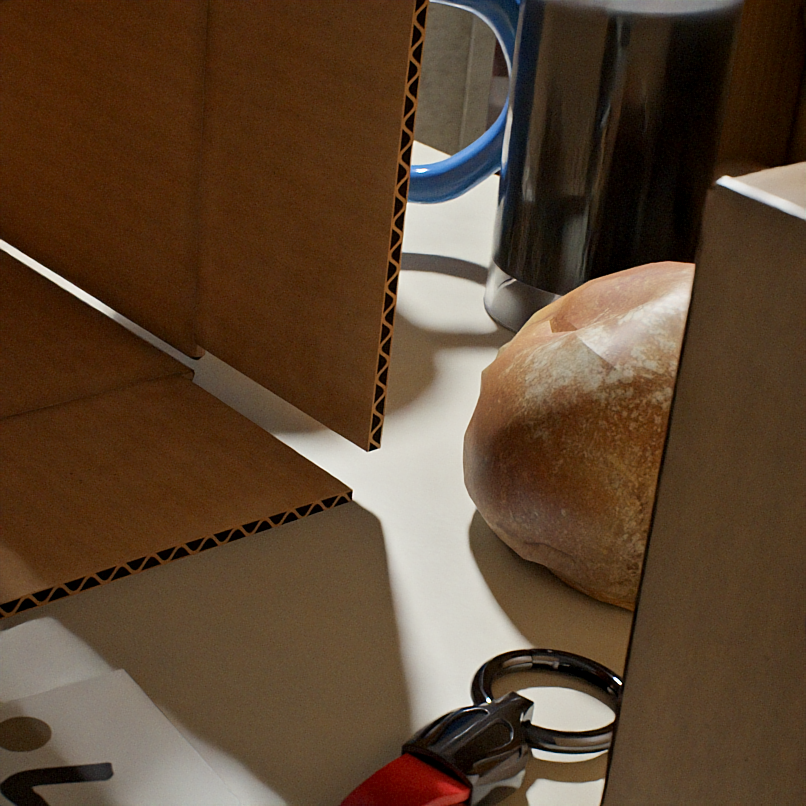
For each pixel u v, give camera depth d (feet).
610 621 1.250
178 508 1.309
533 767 1.090
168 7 1.428
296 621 1.214
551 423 1.236
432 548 1.319
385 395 1.351
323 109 1.308
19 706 1.090
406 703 1.139
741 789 0.835
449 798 1.014
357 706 1.131
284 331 1.409
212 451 1.395
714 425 0.799
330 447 1.451
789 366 0.757
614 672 1.166
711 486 0.808
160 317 1.546
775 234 0.749
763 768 0.820
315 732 1.102
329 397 1.383
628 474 1.211
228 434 1.424
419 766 1.043
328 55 1.290
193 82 1.427
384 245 1.292
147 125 1.491
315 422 1.490
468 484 1.327
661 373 1.222
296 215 1.363
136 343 1.564
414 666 1.177
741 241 0.764
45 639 1.167
